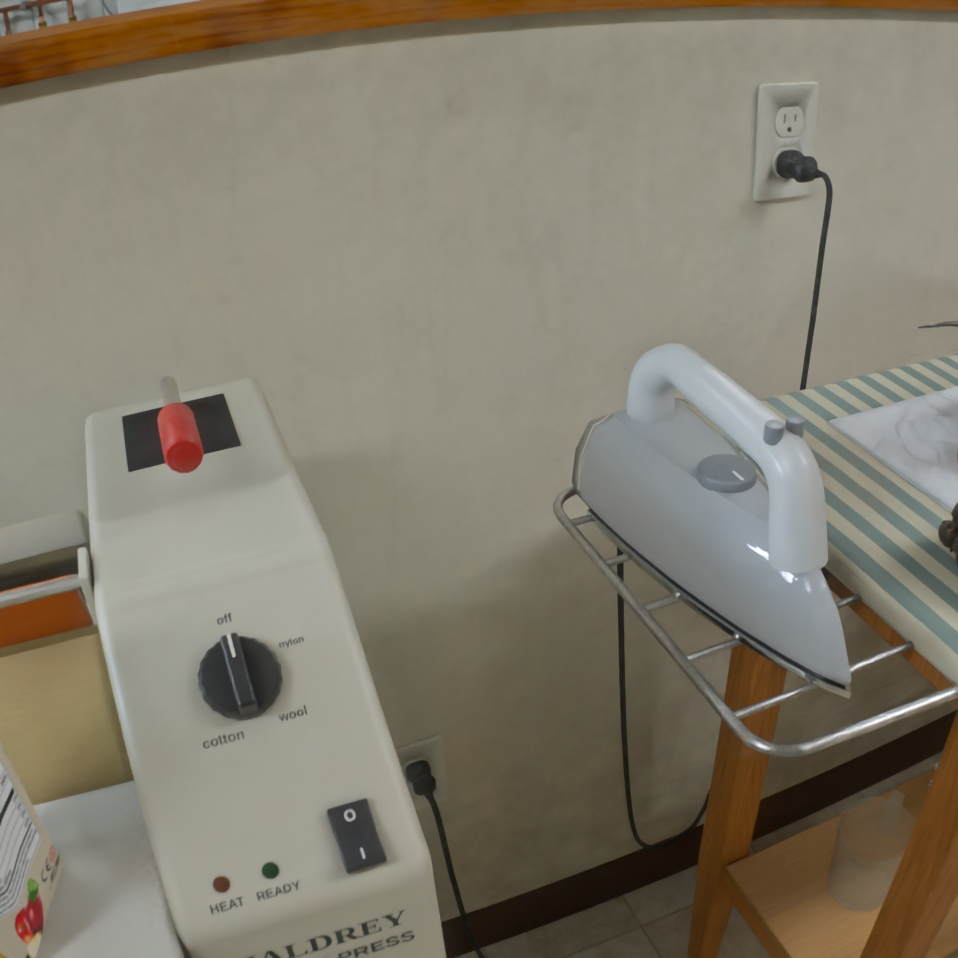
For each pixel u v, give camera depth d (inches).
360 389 33.02
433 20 27.25
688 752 50.71
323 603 19.31
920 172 37.53
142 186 26.93
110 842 18.26
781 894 42.94
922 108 35.97
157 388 30.19
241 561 19.45
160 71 25.49
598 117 31.29
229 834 17.13
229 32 25.27
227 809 17.31
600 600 42.35
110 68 24.90
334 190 29.27
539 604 41.08
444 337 33.26
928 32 34.27
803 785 57.30
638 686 46.28
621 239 33.94
